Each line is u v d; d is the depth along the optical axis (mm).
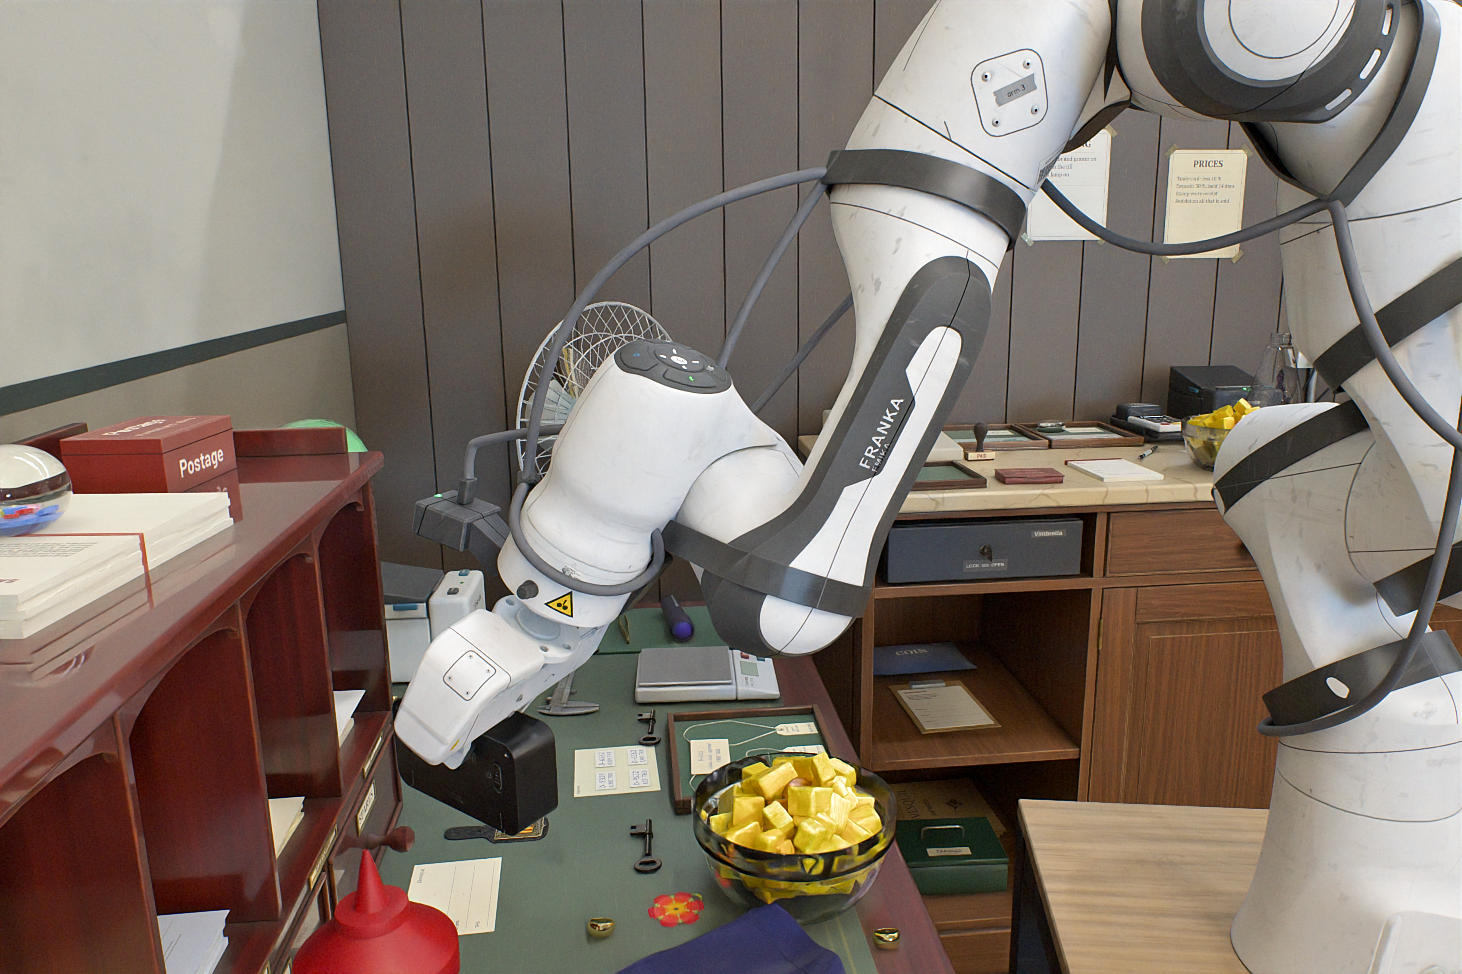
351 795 837
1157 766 1847
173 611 527
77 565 532
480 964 792
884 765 1792
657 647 1408
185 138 1336
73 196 1056
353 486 840
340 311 2039
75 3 1070
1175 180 2182
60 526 609
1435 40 525
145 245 1214
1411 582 616
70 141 1053
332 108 1990
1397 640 667
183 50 1338
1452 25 531
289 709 805
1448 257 556
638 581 662
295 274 1770
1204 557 1762
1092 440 2013
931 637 2302
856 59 2066
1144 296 2233
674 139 2065
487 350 2119
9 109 948
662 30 2018
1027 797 2080
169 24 1297
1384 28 530
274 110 1688
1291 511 676
